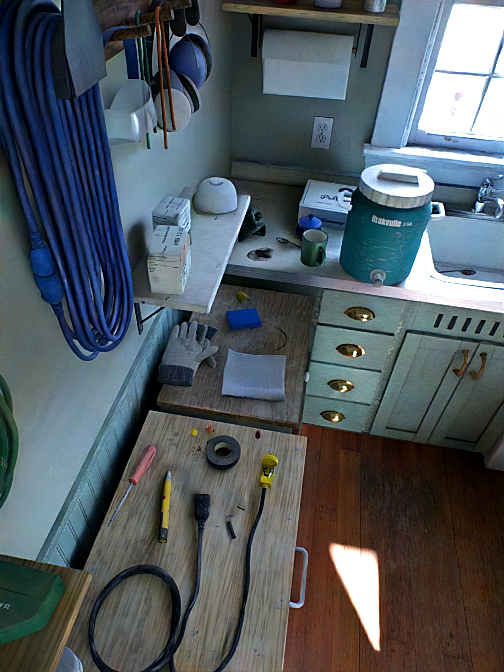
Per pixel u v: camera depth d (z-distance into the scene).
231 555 0.934
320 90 1.575
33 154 0.529
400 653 1.568
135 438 1.238
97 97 0.576
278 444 1.121
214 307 1.467
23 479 0.726
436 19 1.518
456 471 2.063
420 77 1.632
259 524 0.981
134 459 1.075
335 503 1.930
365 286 1.499
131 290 0.781
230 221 1.212
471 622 1.644
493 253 1.875
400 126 1.730
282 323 1.428
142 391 1.236
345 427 2.038
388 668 1.537
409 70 1.607
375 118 1.745
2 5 0.466
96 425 0.974
